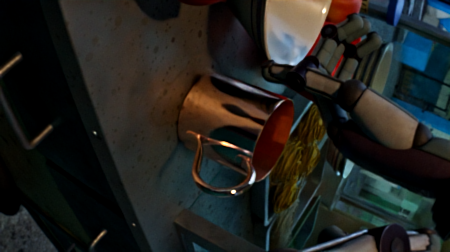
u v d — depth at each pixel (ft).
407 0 23.298
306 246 3.883
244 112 1.227
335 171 2.973
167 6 1.070
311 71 0.953
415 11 25.430
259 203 2.183
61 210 2.240
